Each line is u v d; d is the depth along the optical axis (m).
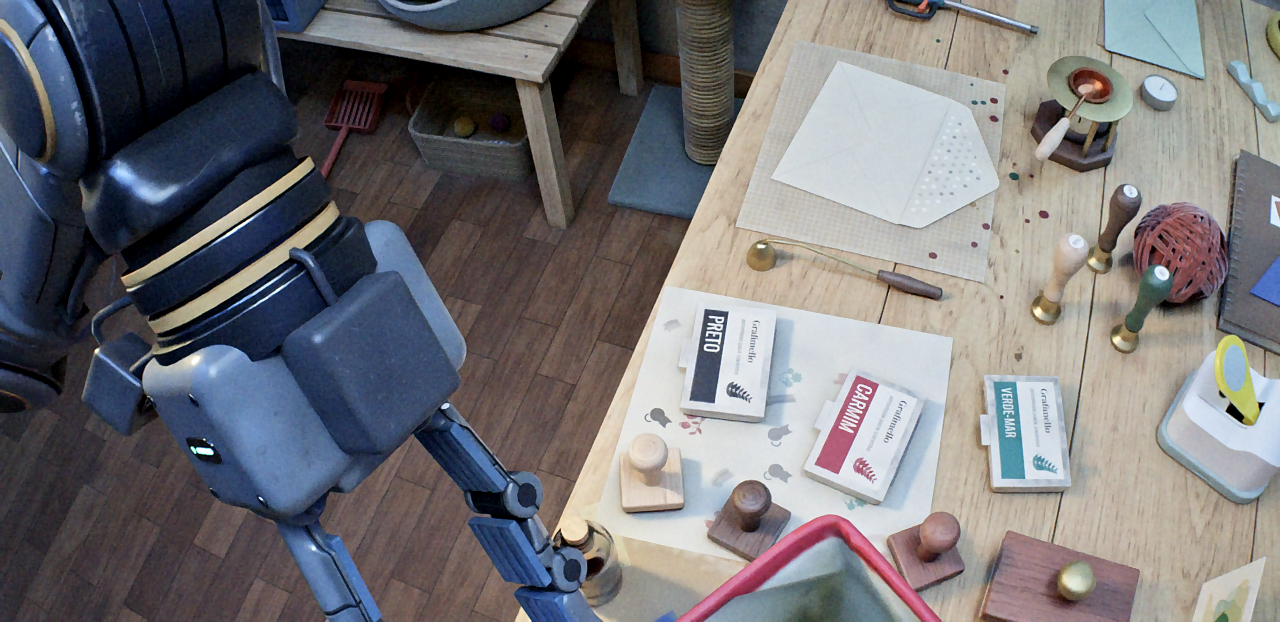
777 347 0.742
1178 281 0.690
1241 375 0.610
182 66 0.221
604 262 1.726
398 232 0.268
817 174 0.828
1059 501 0.656
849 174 0.825
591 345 1.637
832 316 0.753
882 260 0.778
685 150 1.821
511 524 0.306
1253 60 0.888
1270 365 0.695
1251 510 0.631
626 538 0.669
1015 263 0.768
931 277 0.767
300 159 0.270
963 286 0.760
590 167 1.846
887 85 0.880
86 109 0.206
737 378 0.714
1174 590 0.607
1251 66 0.883
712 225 0.809
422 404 0.243
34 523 1.512
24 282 0.325
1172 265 0.689
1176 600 0.603
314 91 2.034
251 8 0.232
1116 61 0.890
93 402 0.295
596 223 1.773
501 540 0.311
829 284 0.770
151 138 0.223
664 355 0.745
